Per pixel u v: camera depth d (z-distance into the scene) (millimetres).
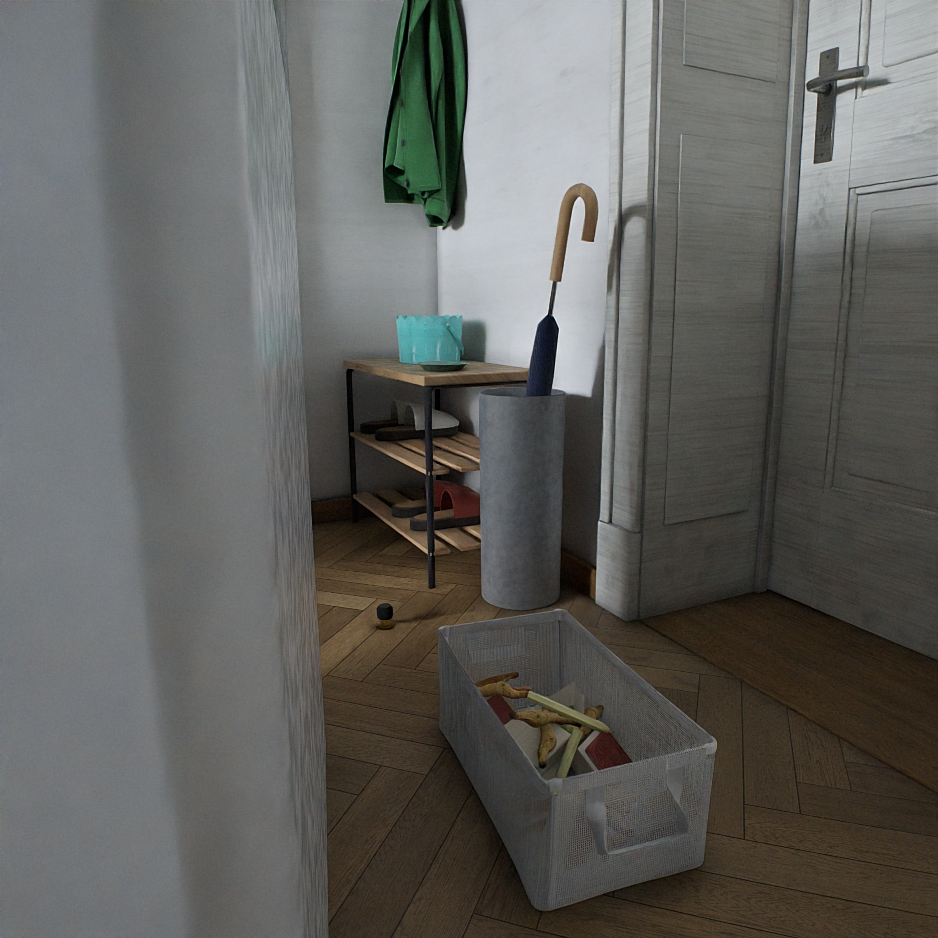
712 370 1463
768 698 1199
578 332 1603
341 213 2086
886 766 1009
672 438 1451
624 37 1333
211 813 324
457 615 1547
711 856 849
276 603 354
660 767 777
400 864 845
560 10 1532
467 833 896
